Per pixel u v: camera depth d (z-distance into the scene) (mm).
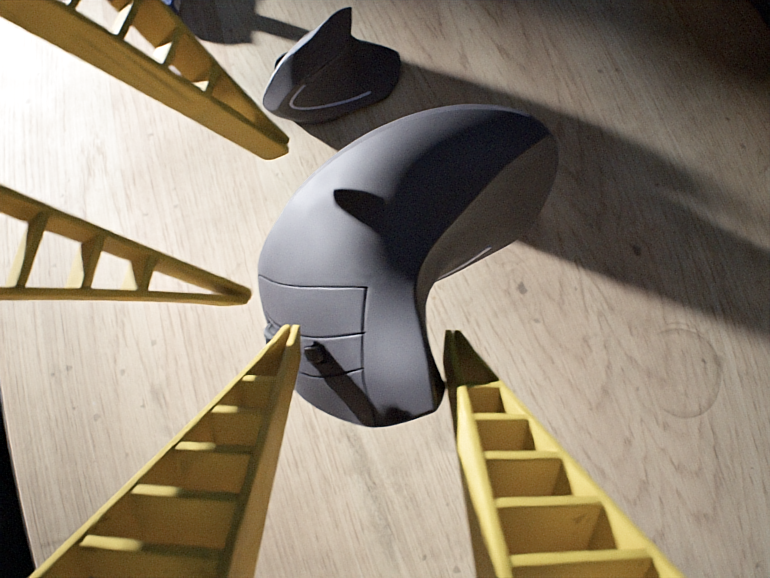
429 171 130
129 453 349
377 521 340
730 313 378
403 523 340
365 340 127
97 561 72
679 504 342
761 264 388
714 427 356
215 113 124
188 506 82
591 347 371
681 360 368
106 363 365
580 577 74
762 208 401
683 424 357
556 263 387
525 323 375
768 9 460
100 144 411
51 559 67
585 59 435
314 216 143
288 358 123
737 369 367
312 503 343
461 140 129
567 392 363
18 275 86
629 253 389
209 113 124
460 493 345
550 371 366
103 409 356
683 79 432
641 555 73
